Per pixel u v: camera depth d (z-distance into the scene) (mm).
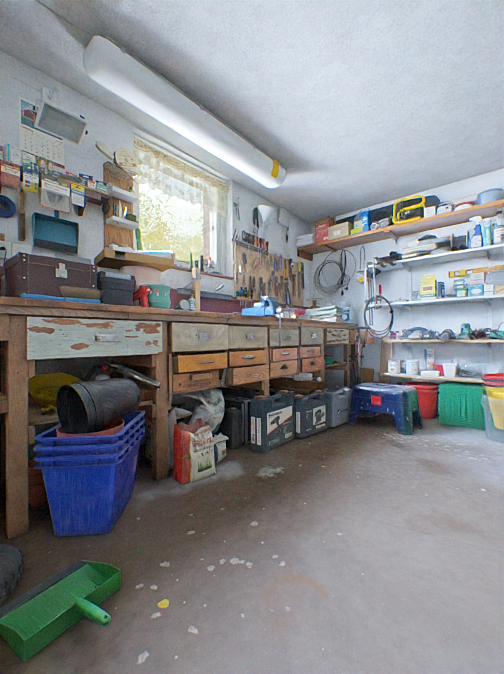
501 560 996
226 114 2004
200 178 2577
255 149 2256
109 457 1097
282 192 3001
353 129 2115
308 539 1105
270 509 1301
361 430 2396
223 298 2610
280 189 2945
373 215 3251
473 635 746
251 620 790
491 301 2613
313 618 794
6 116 1573
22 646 696
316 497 1396
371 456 1872
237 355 1984
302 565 979
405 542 1086
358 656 699
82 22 1423
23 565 934
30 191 1647
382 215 3181
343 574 941
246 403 2117
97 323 1334
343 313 3255
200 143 2038
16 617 798
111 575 919
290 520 1221
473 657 695
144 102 1691
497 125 2048
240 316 1985
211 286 2593
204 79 1738
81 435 1118
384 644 726
